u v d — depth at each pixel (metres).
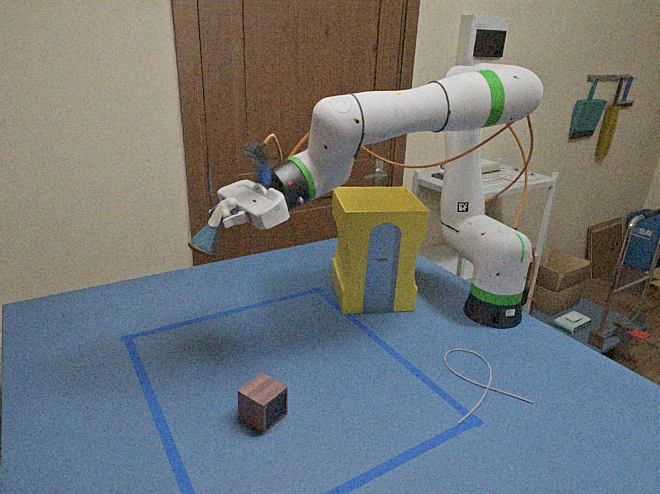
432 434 0.924
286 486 0.805
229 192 1.025
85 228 1.545
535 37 2.452
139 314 1.281
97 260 1.600
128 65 1.459
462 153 1.205
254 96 1.720
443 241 2.589
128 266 1.665
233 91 1.666
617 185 3.486
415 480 0.826
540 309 2.761
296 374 1.074
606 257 3.591
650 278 2.555
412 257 1.275
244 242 1.907
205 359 1.112
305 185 1.005
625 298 3.219
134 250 1.658
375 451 0.881
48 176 1.439
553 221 3.159
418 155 2.269
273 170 0.996
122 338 1.177
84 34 1.372
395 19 1.941
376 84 1.995
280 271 1.549
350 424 0.940
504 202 2.783
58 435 0.891
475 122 1.040
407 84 2.070
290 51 1.740
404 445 0.896
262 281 1.480
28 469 0.821
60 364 1.079
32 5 1.287
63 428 0.906
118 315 1.273
